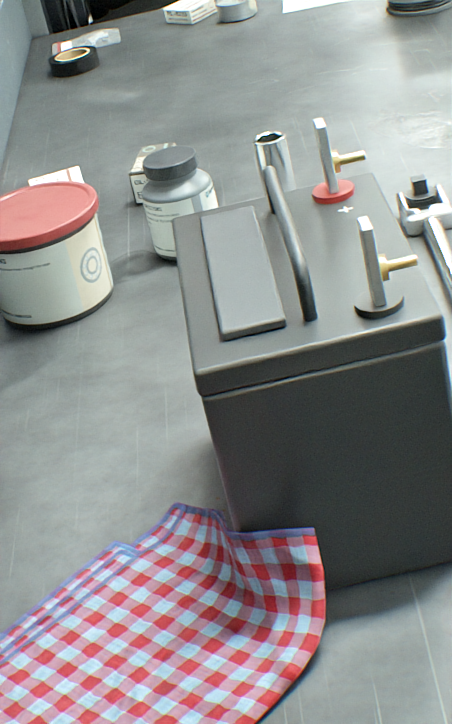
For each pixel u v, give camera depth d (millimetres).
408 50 1542
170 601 795
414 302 721
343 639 737
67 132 1567
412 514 754
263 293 758
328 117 1418
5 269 1135
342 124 1393
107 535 876
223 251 817
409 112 1379
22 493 943
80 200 1155
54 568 858
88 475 943
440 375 719
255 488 745
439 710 671
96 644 777
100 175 1427
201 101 1552
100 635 783
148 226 1286
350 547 762
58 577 849
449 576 760
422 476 744
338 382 719
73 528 892
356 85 1482
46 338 1137
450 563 769
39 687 755
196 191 1178
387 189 1231
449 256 1059
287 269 790
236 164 1366
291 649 722
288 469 740
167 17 1854
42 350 1120
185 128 1488
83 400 1035
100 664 760
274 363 712
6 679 767
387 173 1262
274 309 739
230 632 758
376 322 713
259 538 746
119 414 1005
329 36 1650
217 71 1631
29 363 1106
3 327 1174
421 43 1552
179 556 833
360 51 1576
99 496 918
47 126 1602
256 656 735
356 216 829
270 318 732
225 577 795
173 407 995
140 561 836
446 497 750
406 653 714
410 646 718
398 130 1343
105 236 1289
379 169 1274
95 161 1466
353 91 1468
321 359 712
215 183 1337
